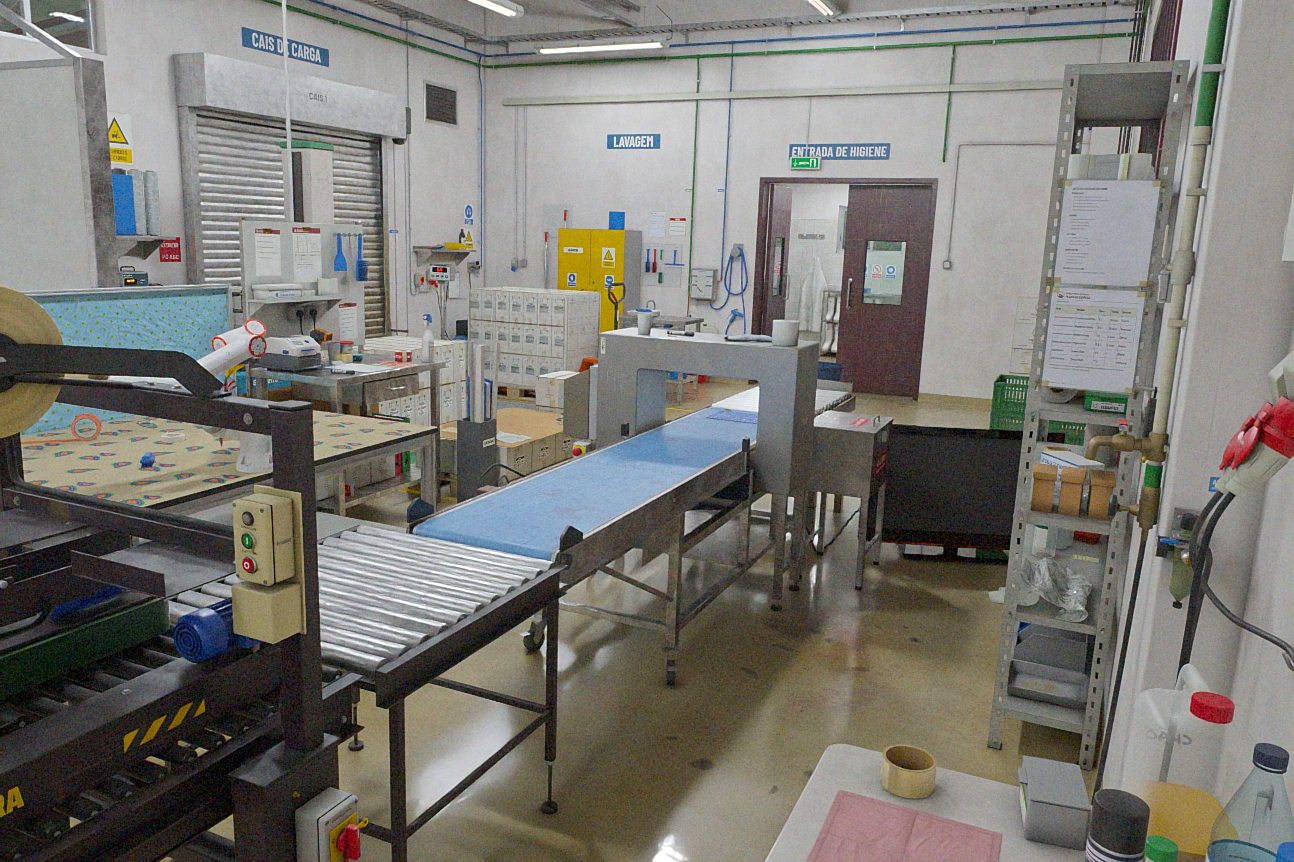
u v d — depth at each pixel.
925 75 9.823
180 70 8.022
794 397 4.135
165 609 2.105
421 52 10.872
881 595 4.582
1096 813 1.203
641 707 3.410
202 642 1.720
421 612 2.319
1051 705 3.209
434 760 3.024
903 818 1.488
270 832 1.647
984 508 5.150
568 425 4.647
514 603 2.495
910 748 1.611
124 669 1.966
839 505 5.951
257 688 1.832
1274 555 1.691
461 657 2.266
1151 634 1.974
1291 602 1.529
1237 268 1.806
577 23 11.359
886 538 5.222
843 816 1.488
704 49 10.759
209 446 3.888
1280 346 1.797
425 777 2.928
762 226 10.839
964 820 1.490
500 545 2.839
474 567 2.612
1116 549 2.948
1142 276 2.792
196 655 1.730
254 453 3.500
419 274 11.209
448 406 7.593
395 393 5.204
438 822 2.708
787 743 3.199
